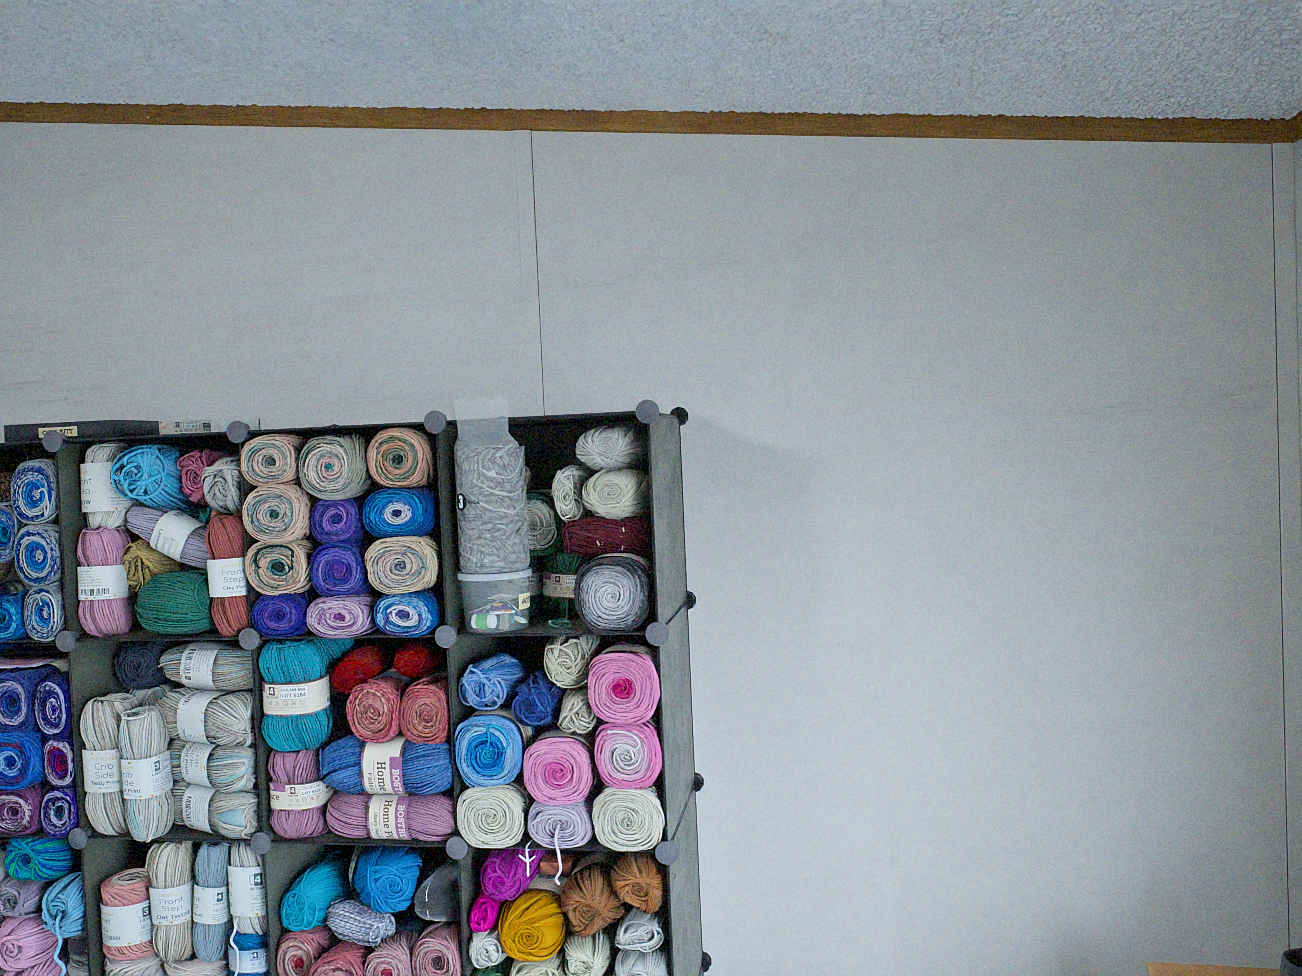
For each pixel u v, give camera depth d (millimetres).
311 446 1478
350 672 1560
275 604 1510
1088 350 1658
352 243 1861
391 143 1841
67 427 1712
